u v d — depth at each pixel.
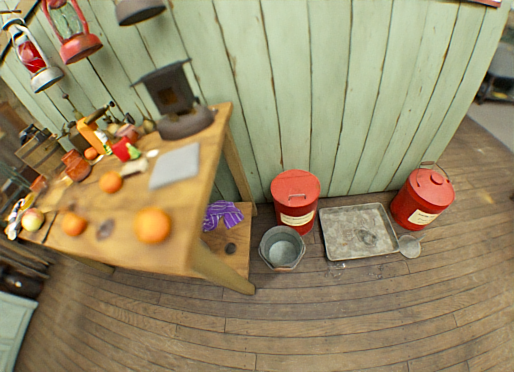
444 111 0.573
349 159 0.877
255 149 0.872
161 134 0.539
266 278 0.910
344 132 0.752
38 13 0.310
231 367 0.629
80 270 1.157
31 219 0.377
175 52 0.523
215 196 1.213
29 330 0.770
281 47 0.505
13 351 0.573
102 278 1.077
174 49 0.514
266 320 0.760
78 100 0.641
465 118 1.382
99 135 0.608
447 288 0.587
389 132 0.715
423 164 0.735
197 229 0.312
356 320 0.657
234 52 0.528
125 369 0.636
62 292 1.022
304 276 0.871
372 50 0.467
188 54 0.534
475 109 1.454
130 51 0.505
